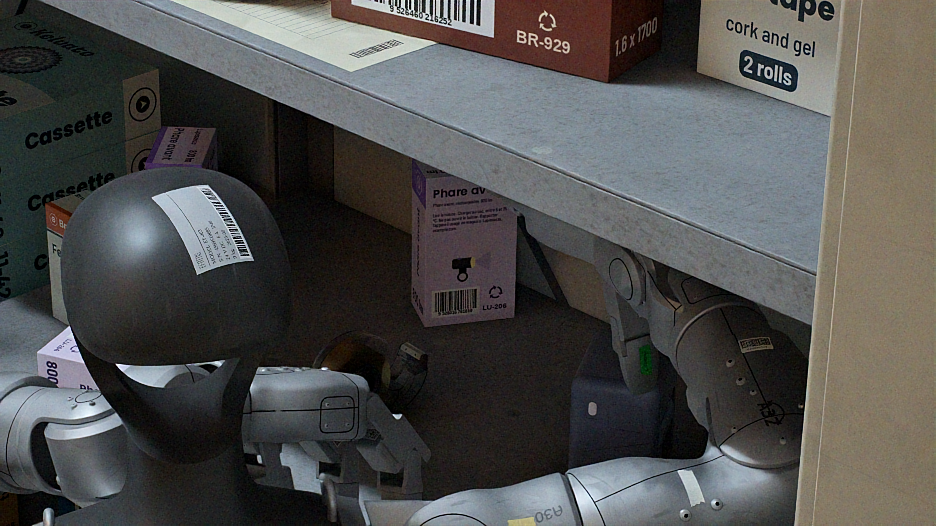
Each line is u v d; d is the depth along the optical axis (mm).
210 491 1164
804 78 1276
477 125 1254
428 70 1326
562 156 1218
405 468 1388
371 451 1378
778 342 1297
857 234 585
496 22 1337
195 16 1401
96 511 1200
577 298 1897
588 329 1864
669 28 1394
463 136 1251
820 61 1265
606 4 1293
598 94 1297
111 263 1091
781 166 1211
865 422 602
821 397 618
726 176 1198
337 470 1445
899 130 565
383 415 1372
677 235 1159
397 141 1292
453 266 1845
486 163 1245
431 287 1848
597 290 1877
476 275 1854
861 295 590
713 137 1244
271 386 1333
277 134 2065
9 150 1879
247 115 2143
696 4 1434
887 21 558
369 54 1347
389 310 1889
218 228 1100
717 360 1293
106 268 1091
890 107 565
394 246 1997
